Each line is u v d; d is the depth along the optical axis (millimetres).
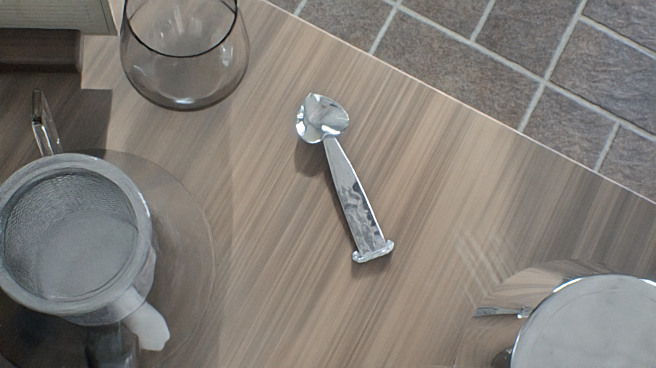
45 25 690
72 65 694
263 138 715
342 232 703
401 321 691
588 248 718
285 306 686
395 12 1582
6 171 691
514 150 731
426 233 709
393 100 732
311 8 1570
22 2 653
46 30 694
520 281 557
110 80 715
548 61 1586
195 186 701
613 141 1562
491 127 734
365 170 716
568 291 518
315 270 695
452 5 1595
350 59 737
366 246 699
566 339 512
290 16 741
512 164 728
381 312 692
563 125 1561
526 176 727
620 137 1565
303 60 733
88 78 714
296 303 687
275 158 712
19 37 691
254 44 733
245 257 692
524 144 733
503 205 720
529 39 1593
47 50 691
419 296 697
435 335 691
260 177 708
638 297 522
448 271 703
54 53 691
